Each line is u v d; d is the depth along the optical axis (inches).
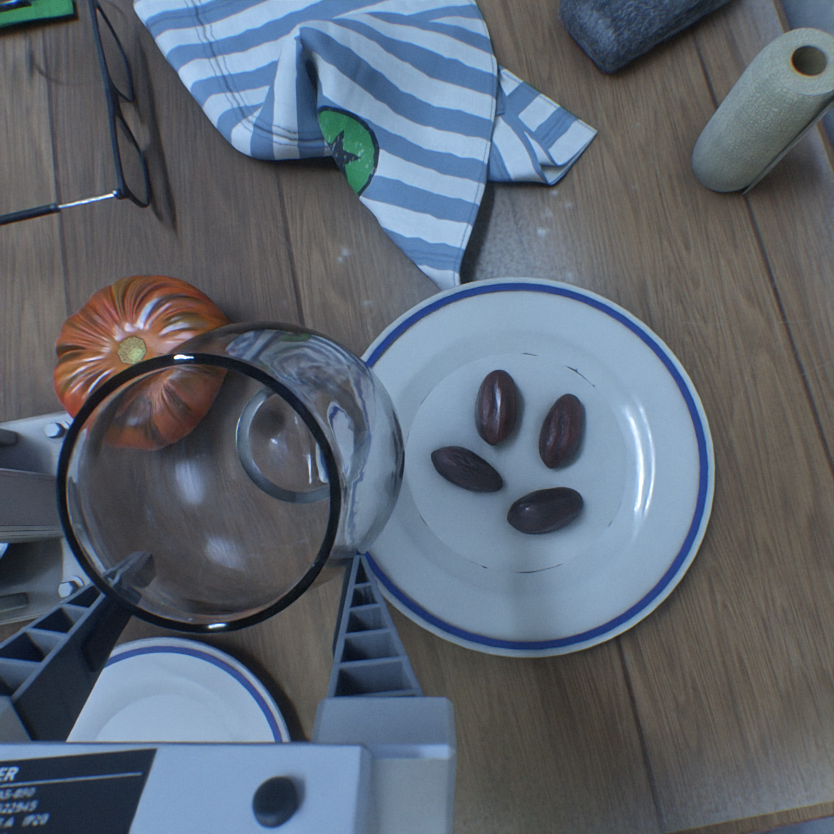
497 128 12.77
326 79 11.29
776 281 12.32
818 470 11.62
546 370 11.97
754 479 11.62
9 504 9.50
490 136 12.57
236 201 13.01
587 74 13.31
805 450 11.69
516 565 11.32
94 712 10.87
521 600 10.95
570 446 11.11
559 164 12.61
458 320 11.85
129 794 2.99
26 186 13.23
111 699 10.92
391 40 12.13
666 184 12.78
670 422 11.36
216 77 13.01
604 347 11.71
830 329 12.11
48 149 13.38
